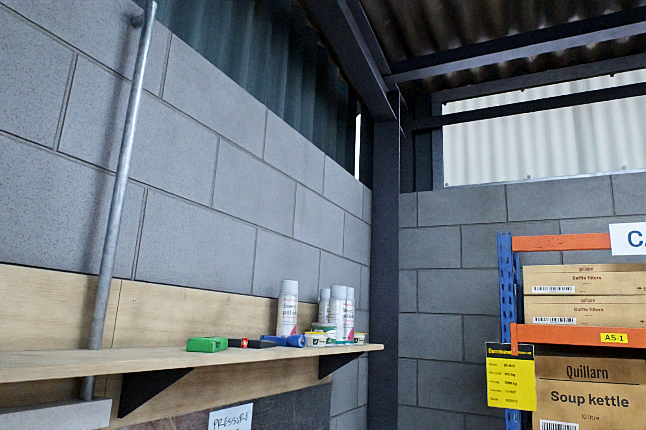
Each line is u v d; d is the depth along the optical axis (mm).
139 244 999
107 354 751
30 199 789
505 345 1561
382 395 2112
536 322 1573
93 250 895
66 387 802
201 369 1117
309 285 1702
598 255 1927
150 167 1042
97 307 837
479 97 2618
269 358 1011
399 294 2294
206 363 825
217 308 1188
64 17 869
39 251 797
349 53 2038
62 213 841
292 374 1506
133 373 899
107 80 951
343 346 1419
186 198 1142
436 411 2077
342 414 1886
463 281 2163
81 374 603
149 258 1021
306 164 1747
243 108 1393
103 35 949
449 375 2089
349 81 2746
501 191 2183
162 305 1019
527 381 1503
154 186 1049
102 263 858
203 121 1221
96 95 924
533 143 2401
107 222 928
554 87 2408
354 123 2865
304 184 1721
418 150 2675
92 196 901
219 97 1290
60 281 806
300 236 1665
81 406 774
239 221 1336
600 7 2052
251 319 1320
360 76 2165
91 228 894
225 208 1281
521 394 1502
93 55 924
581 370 1503
